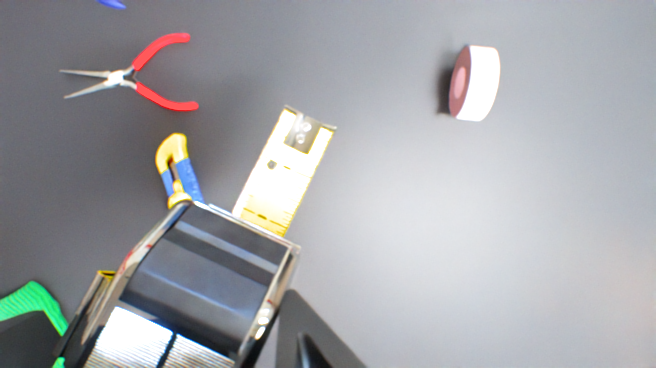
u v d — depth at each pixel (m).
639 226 0.451
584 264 0.456
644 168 0.444
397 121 0.443
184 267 0.113
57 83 0.445
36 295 0.451
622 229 0.451
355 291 0.463
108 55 0.441
